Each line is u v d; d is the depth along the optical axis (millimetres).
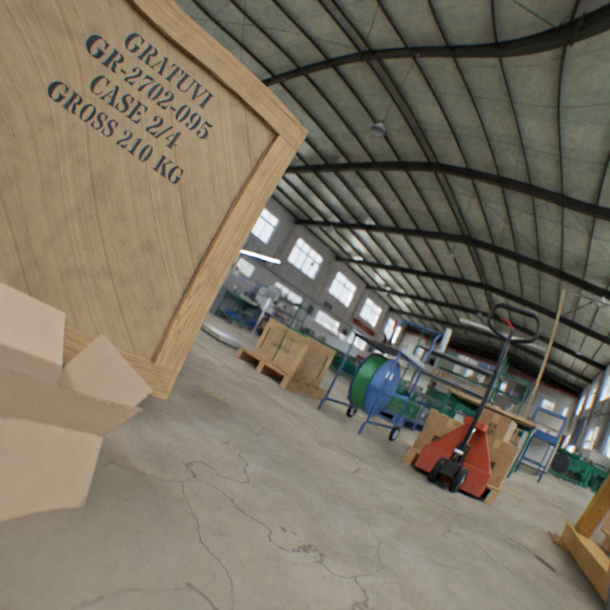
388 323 41120
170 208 879
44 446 354
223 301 10729
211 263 995
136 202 807
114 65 621
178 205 893
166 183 849
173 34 673
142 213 827
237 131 945
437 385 38882
